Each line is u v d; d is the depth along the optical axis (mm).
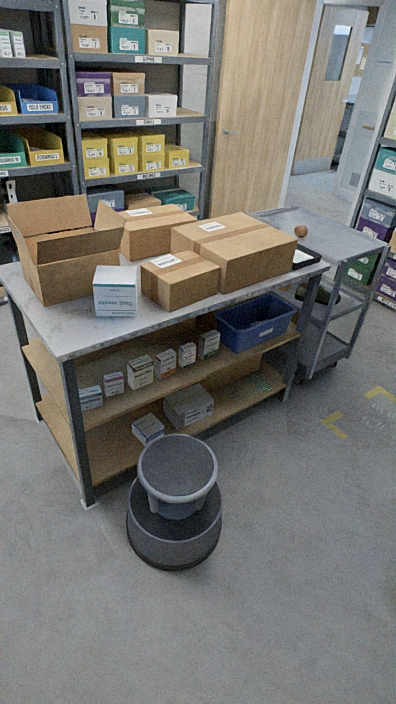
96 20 2454
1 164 2557
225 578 1625
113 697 1315
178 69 3270
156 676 1365
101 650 1411
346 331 3070
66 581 1577
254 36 3313
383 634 1507
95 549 1680
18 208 1501
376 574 1676
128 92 2780
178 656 1413
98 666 1376
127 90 2770
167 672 1376
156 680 1357
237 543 1739
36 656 1386
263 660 1420
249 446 2153
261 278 1714
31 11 2530
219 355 1931
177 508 1629
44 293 1437
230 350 1967
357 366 2747
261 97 3654
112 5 2453
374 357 2839
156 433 1937
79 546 1685
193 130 3668
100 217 1608
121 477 1954
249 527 1799
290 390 2516
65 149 3122
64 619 1477
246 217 1892
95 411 1602
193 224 1781
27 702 1292
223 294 1616
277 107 3809
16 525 1736
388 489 2002
